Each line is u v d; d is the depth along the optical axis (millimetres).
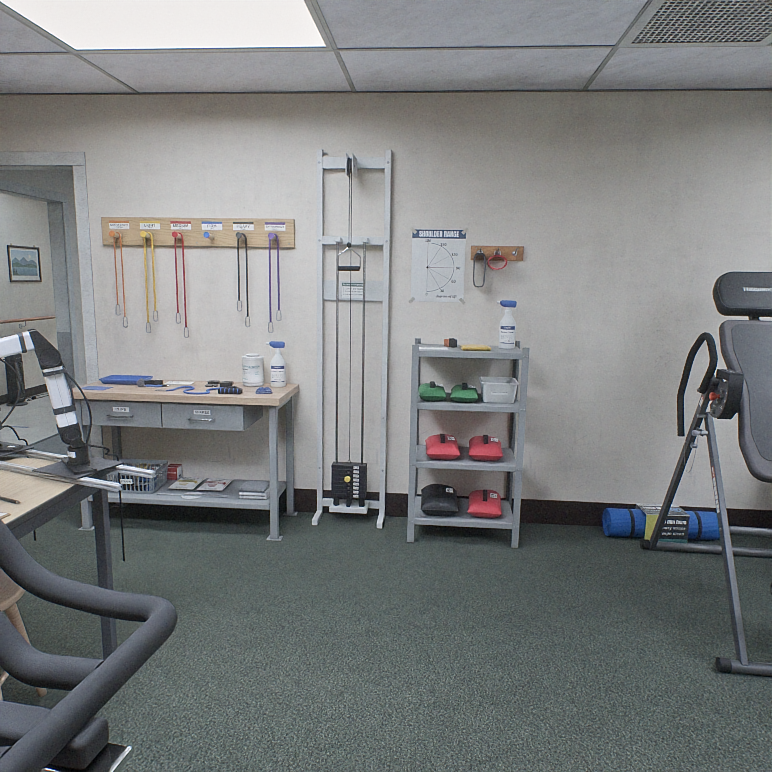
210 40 2691
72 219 5601
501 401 3318
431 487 3572
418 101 3373
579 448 3620
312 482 3796
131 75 3179
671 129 3290
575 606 2770
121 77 3214
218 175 3531
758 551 3291
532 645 2467
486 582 2976
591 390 3558
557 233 3428
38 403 6888
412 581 2973
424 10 2351
